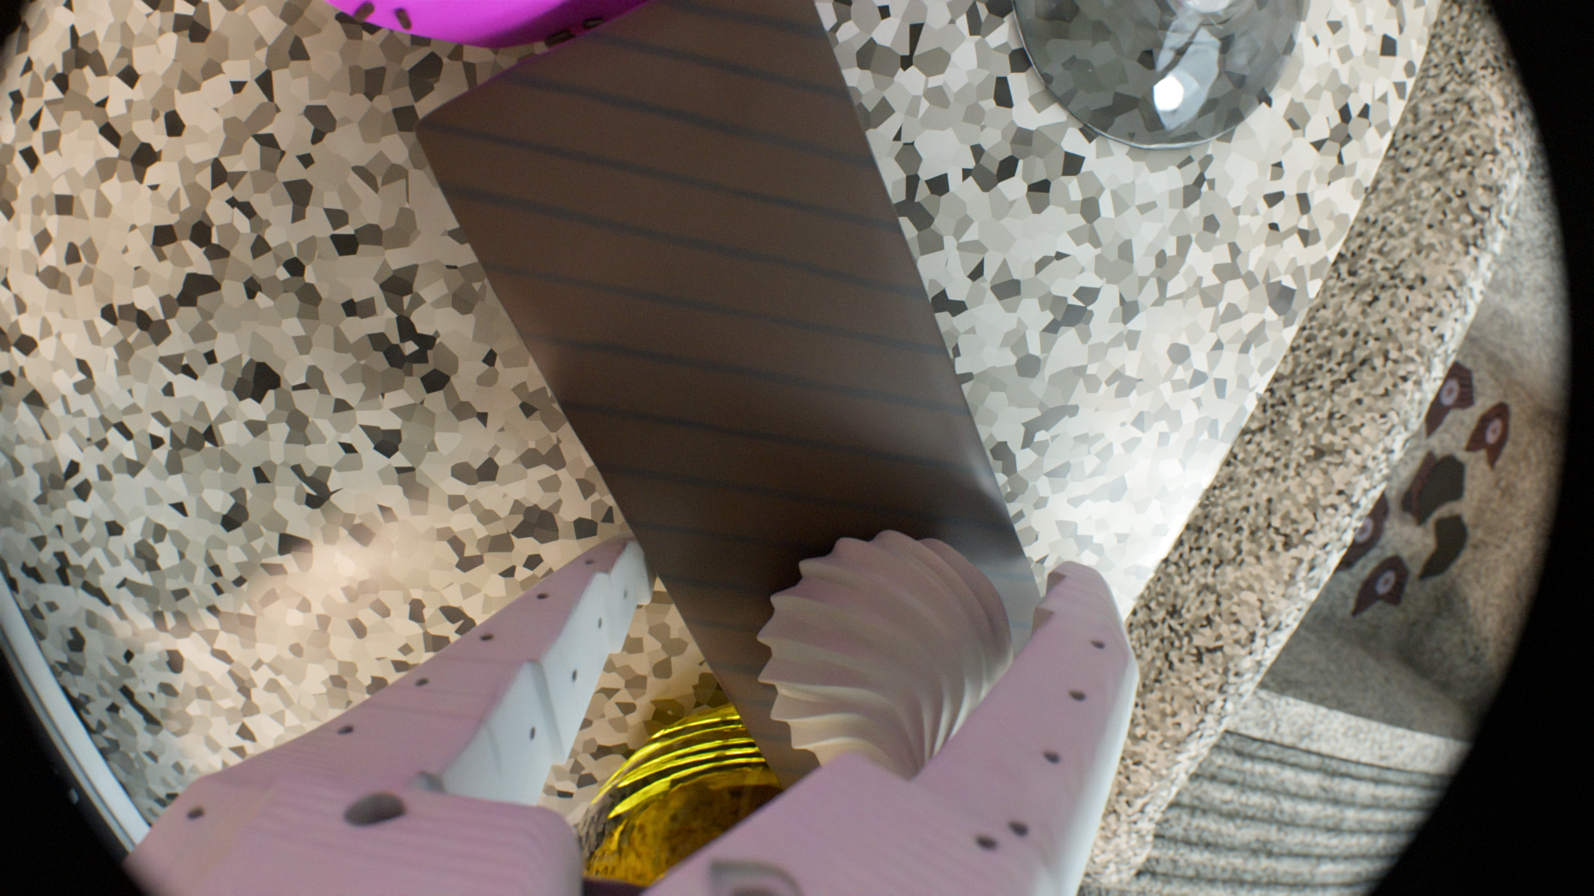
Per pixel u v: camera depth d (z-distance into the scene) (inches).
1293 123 5.32
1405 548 26.18
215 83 4.52
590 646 3.77
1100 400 5.78
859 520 4.03
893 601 3.50
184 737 5.87
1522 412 25.25
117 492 5.20
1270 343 5.81
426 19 3.12
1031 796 2.29
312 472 5.32
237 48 4.48
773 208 3.52
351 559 5.54
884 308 3.71
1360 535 25.48
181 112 4.54
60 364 4.89
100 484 5.17
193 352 4.99
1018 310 5.51
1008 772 2.41
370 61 4.61
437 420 5.31
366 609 5.67
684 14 3.24
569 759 6.24
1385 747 18.31
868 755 3.39
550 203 3.42
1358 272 8.24
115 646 5.56
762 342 3.70
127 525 5.29
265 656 5.71
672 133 3.39
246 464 5.25
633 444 3.79
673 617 5.94
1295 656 21.02
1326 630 26.52
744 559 4.03
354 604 5.65
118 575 5.39
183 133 4.58
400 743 2.60
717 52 3.31
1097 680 2.86
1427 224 7.45
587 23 3.75
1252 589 8.27
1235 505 8.83
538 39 3.78
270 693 5.81
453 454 5.39
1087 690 2.80
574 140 3.35
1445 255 7.30
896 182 5.16
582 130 3.34
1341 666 22.22
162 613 5.52
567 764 6.26
